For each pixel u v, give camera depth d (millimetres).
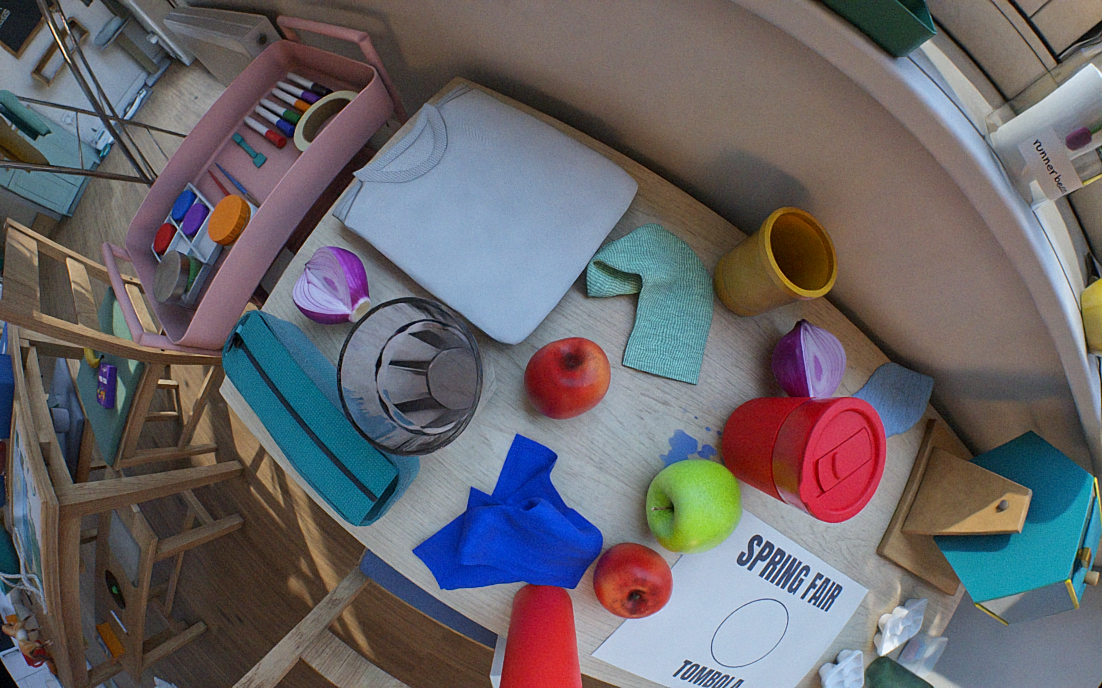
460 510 269
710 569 262
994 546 139
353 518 205
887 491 275
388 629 832
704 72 212
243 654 733
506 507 245
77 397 488
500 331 262
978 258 152
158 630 672
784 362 256
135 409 515
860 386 297
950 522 195
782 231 252
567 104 337
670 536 214
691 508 206
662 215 322
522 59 304
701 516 202
